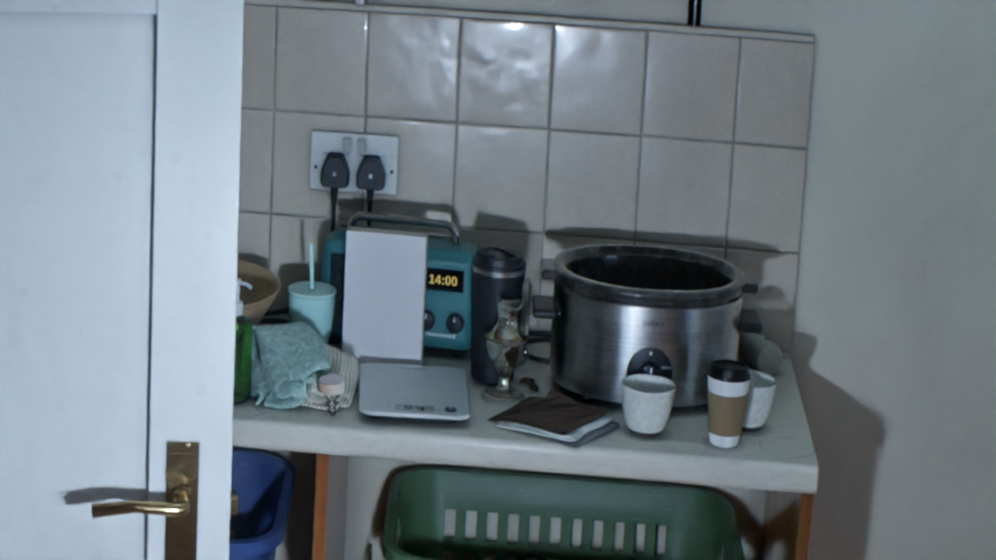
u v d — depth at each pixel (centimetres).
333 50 411.4
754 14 397.2
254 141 418.2
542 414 379.5
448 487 423.1
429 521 424.3
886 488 414.1
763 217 405.1
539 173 410.5
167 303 313.4
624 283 400.5
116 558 324.4
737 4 397.3
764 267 407.3
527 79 406.6
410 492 421.8
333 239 408.3
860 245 403.9
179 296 313.1
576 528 426.5
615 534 425.5
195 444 318.0
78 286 314.4
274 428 379.3
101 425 319.4
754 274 408.0
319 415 382.1
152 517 321.3
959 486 411.5
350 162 415.1
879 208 401.6
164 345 314.9
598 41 402.6
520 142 409.7
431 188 414.6
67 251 313.2
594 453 370.9
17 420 319.4
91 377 317.7
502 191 412.4
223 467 319.3
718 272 392.2
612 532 419.7
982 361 405.0
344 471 421.5
